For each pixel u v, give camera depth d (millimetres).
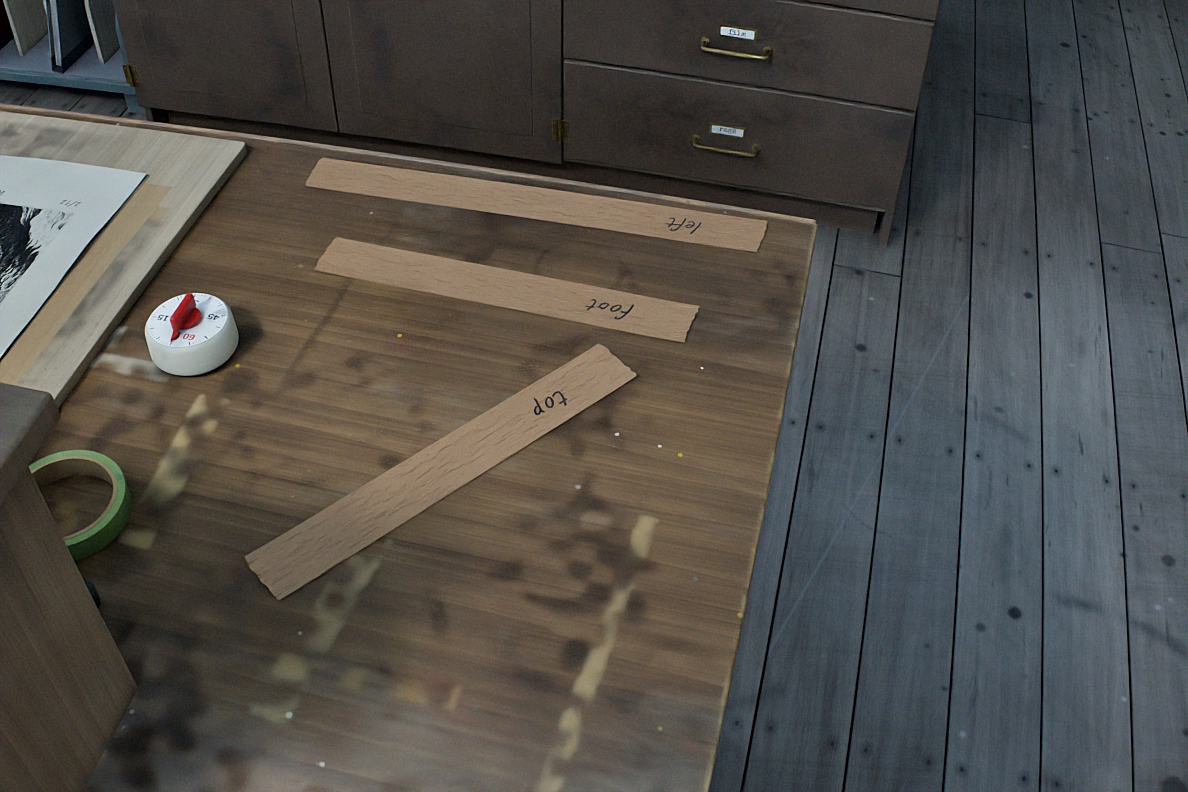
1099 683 1835
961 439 2179
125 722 772
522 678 804
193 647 813
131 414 958
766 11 2201
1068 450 2167
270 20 2453
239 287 1064
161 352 966
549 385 988
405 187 1166
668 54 2314
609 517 898
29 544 637
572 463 933
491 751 767
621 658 817
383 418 960
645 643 825
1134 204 2689
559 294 1064
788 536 2027
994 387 2271
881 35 2181
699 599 850
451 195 1158
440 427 955
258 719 777
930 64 3071
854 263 2508
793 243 1120
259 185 1166
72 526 880
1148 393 2272
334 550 871
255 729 772
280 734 771
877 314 2402
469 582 856
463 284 1070
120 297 1035
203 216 1132
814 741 1765
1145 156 2826
